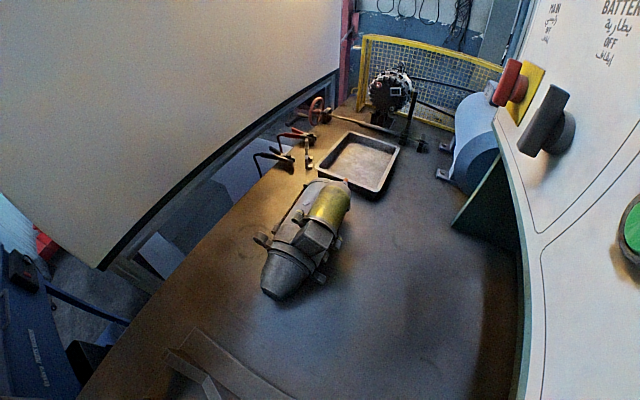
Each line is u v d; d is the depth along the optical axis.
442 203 0.481
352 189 0.502
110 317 0.730
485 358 0.239
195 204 0.943
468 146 0.370
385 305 0.324
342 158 0.590
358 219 0.451
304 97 0.900
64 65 0.148
